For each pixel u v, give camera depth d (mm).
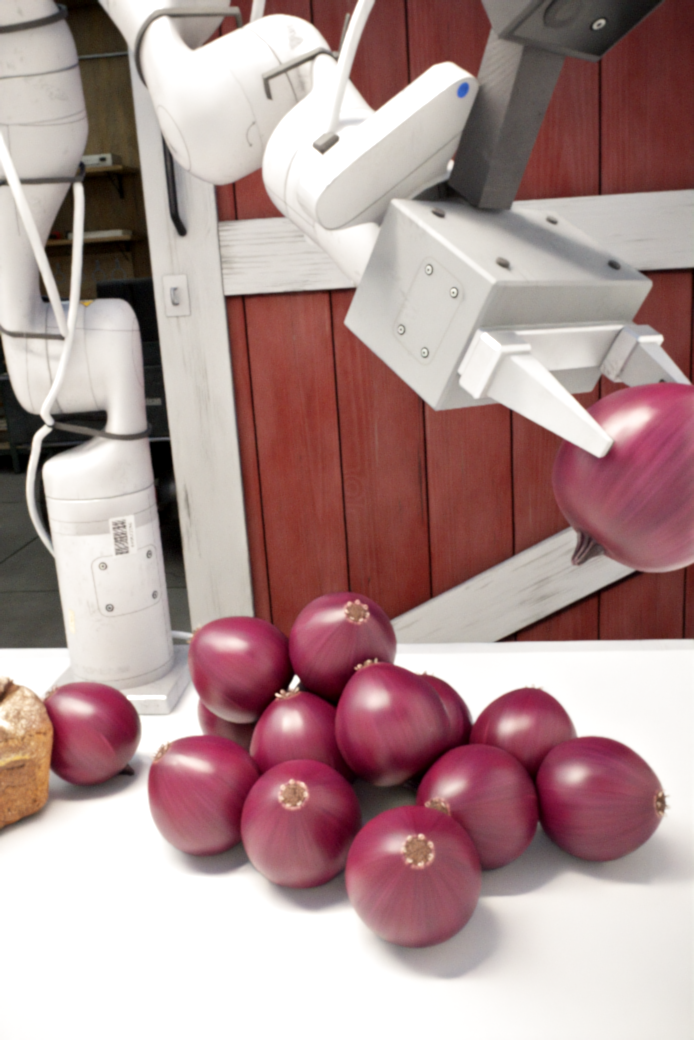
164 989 516
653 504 362
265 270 1910
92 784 709
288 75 524
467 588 2042
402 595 2082
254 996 507
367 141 403
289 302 1943
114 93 5892
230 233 1898
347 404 1986
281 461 2031
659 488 361
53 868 628
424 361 405
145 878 612
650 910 553
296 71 524
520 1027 476
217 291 1930
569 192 1837
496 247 402
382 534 2051
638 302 444
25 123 675
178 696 860
